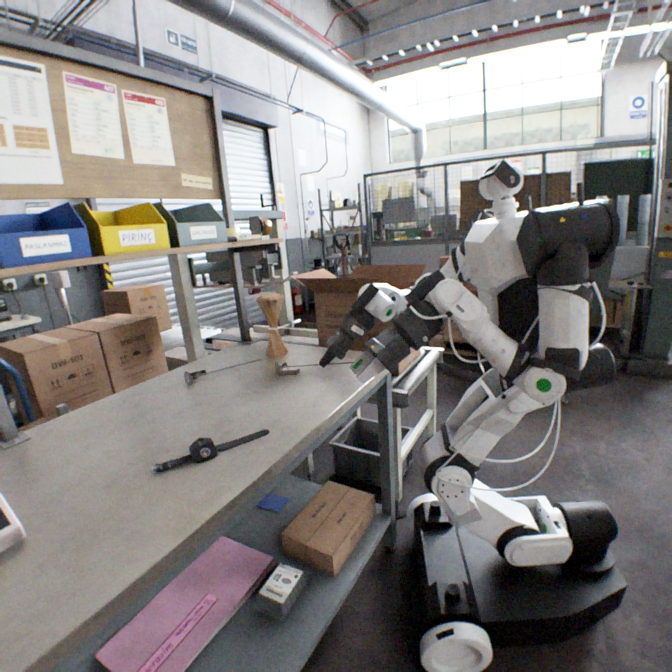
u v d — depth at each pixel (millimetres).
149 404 945
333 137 6557
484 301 899
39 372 1311
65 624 360
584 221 583
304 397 925
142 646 857
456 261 1112
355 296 1510
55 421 873
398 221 4842
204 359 1290
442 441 1005
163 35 3503
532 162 6407
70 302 3054
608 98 5508
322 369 1108
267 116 4694
